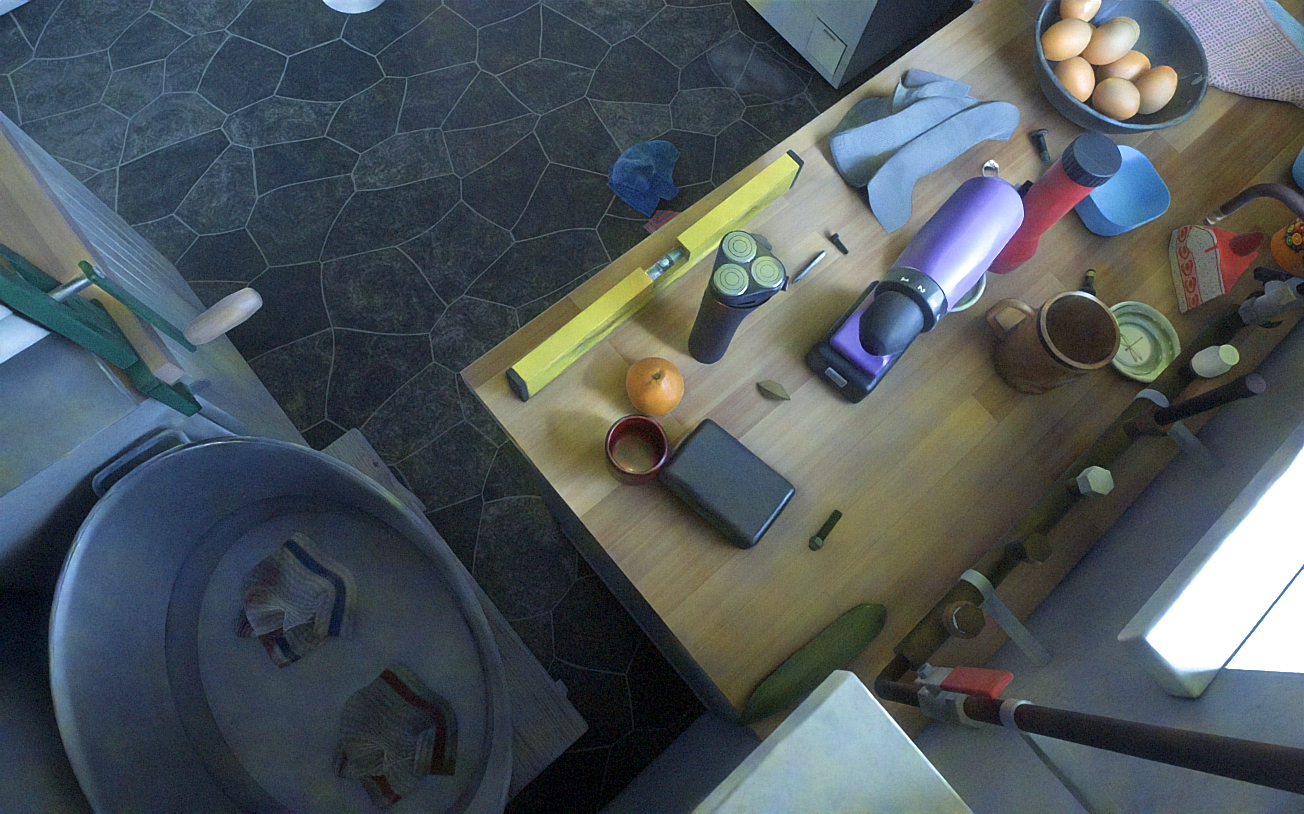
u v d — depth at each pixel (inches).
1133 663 21.29
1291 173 36.80
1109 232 33.37
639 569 28.01
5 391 26.23
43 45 70.03
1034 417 31.51
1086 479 25.38
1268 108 37.86
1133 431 27.12
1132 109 34.39
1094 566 28.68
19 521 34.80
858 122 34.72
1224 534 19.38
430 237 68.57
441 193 69.96
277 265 66.26
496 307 67.31
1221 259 31.74
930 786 11.28
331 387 63.68
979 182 24.12
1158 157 36.19
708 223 30.33
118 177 67.04
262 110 70.48
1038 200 29.22
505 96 73.71
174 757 35.86
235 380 49.11
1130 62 34.74
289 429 54.75
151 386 28.54
